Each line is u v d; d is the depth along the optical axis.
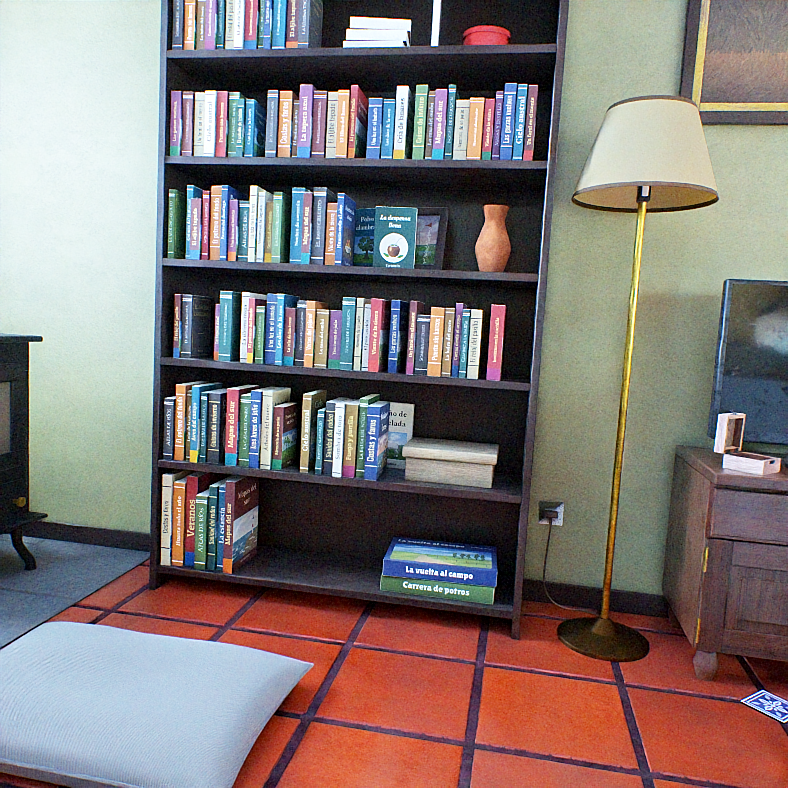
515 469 2.194
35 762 1.209
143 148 2.352
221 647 1.561
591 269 2.116
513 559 2.222
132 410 2.452
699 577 1.743
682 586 1.902
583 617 2.092
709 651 1.757
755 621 1.709
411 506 2.270
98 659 1.494
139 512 2.484
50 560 2.331
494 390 2.184
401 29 1.896
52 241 2.449
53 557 2.360
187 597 2.106
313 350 1.998
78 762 1.196
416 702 1.591
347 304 1.963
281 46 1.938
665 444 2.123
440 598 2.010
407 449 2.006
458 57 1.856
